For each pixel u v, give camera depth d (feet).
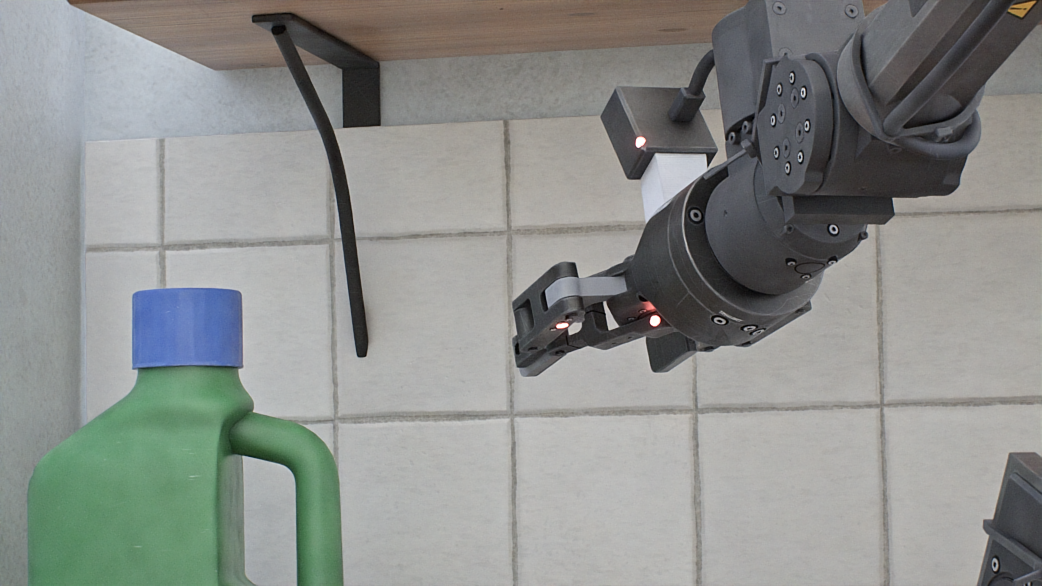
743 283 4.114
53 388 5.227
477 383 5.187
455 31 4.983
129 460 4.642
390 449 5.214
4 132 5.044
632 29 4.998
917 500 4.994
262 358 5.282
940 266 5.015
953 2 3.433
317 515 4.723
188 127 5.379
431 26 4.928
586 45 5.159
